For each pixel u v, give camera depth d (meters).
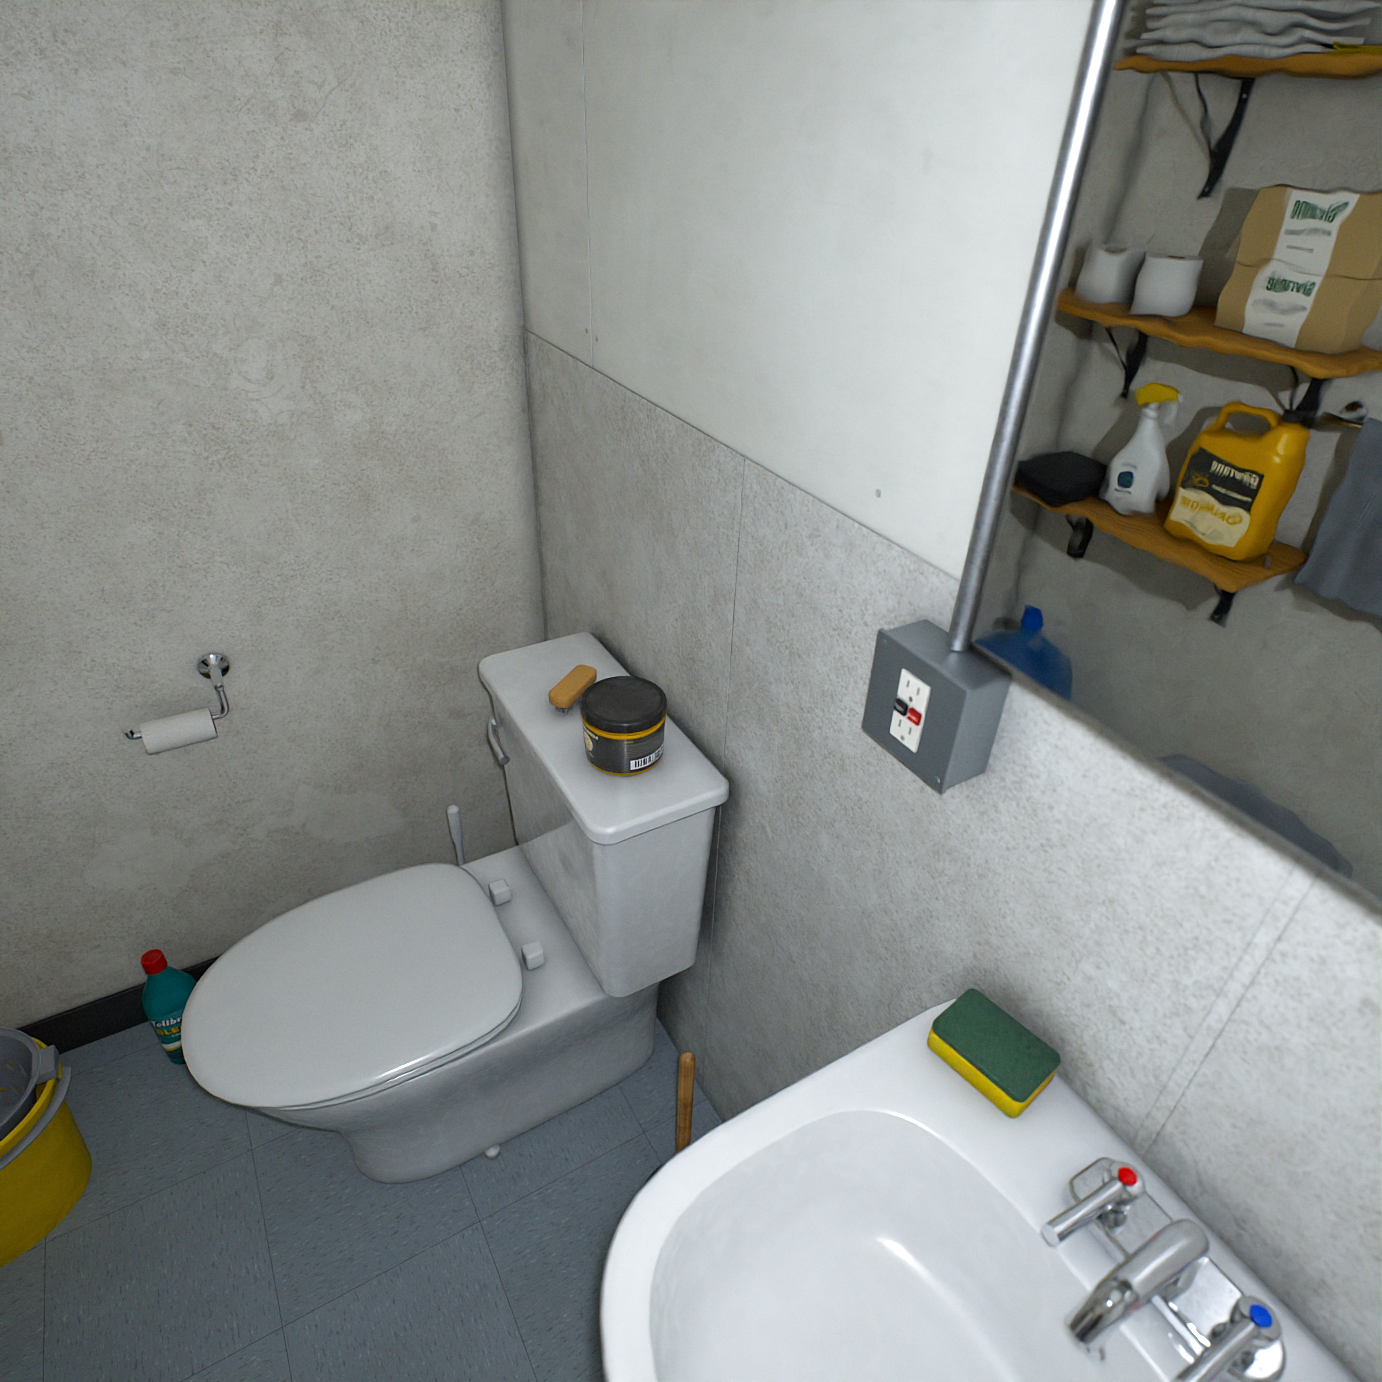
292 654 1.509
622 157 1.023
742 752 1.147
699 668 1.192
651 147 0.964
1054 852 0.717
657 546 1.205
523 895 1.508
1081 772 0.671
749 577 1.017
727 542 1.040
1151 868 0.639
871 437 0.781
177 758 1.499
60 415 1.177
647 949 1.298
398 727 1.690
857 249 0.735
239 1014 1.246
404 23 1.150
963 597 0.703
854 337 0.766
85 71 1.024
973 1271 0.742
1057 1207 0.687
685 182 0.926
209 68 1.077
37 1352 1.283
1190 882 0.613
